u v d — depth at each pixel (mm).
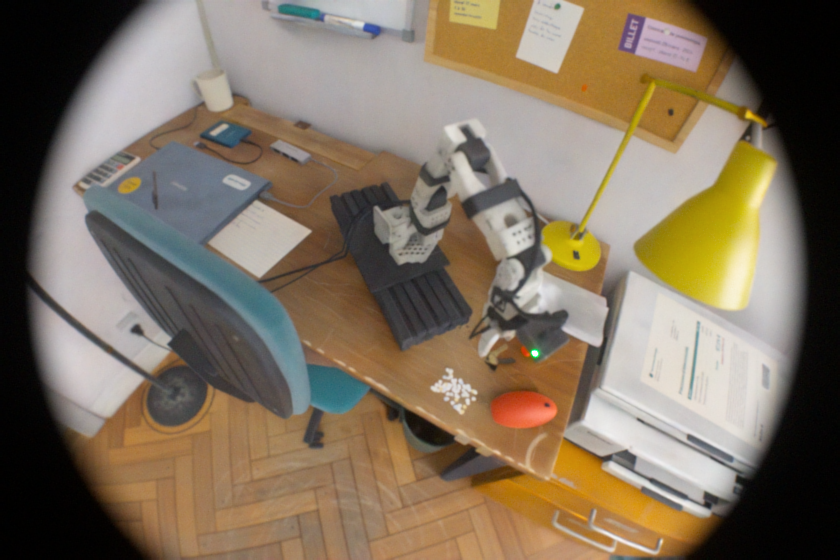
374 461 1080
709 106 455
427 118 728
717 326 597
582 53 491
